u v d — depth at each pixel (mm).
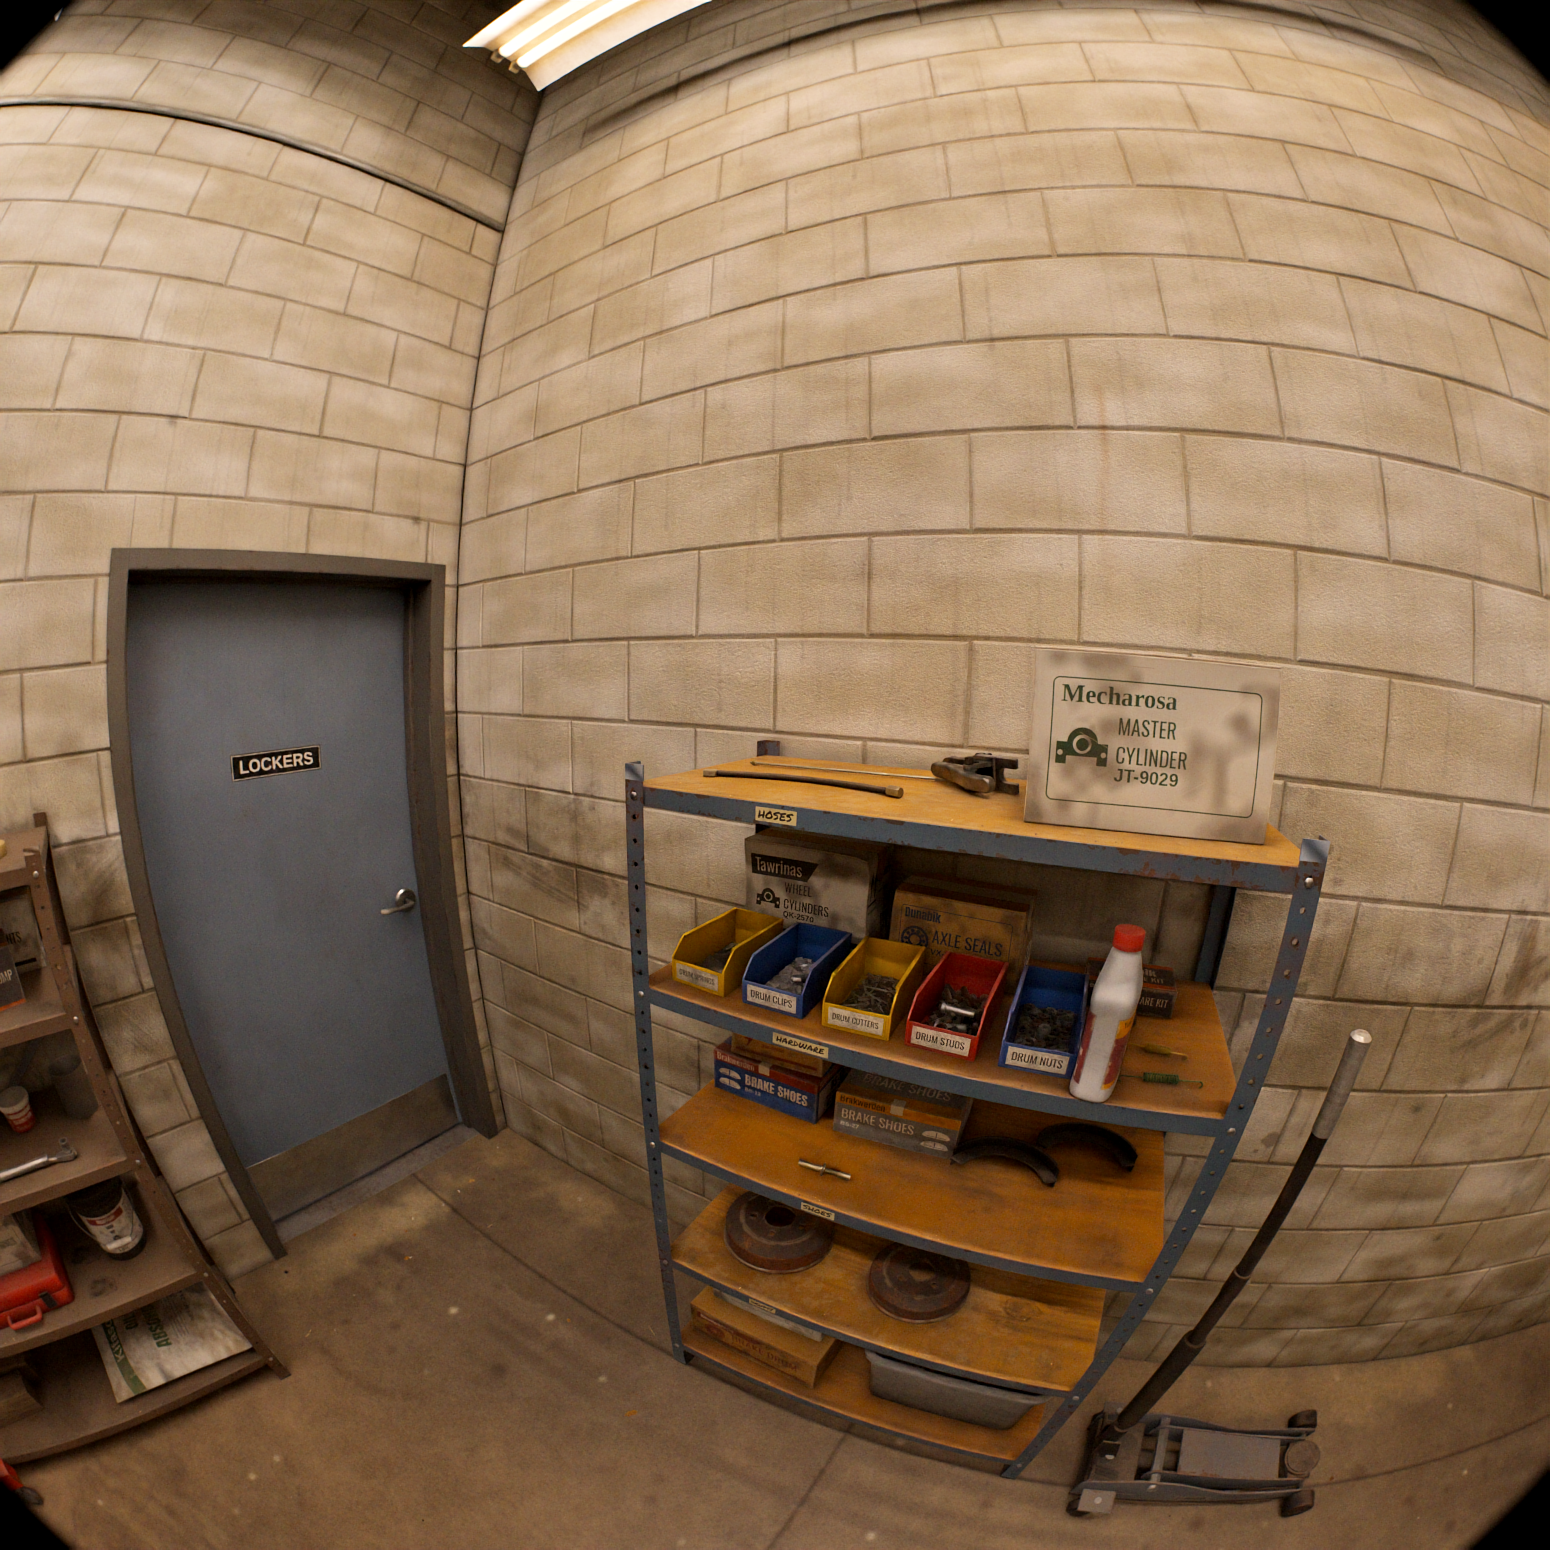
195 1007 1235
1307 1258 836
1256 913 922
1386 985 784
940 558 1133
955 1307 961
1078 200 844
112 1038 903
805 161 1092
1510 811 621
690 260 1285
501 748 1800
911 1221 862
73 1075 680
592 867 1670
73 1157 561
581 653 1593
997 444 1043
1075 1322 879
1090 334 915
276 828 1494
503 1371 1084
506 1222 1660
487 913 1952
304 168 903
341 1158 1625
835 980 933
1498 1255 493
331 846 1665
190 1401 519
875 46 915
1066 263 897
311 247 1061
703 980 1003
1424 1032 731
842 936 1084
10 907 626
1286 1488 421
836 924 1141
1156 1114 641
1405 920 762
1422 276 498
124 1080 912
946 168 953
